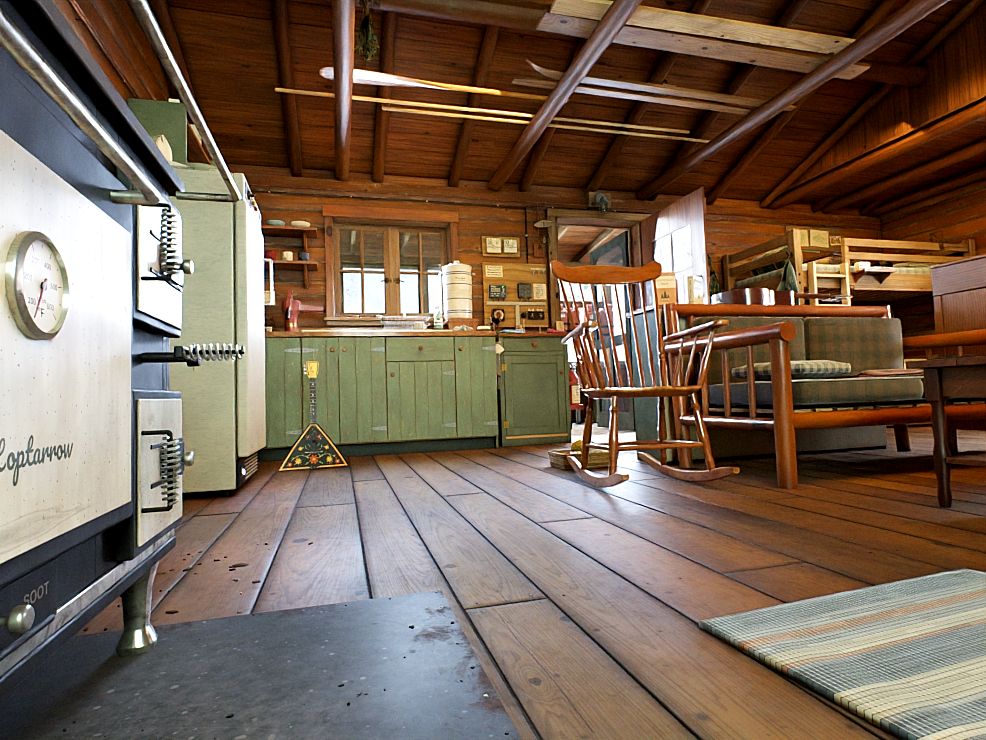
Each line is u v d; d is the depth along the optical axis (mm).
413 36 3656
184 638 962
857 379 2310
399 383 4066
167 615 1076
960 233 5336
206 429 2416
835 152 5011
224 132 4197
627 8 2672
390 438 4026
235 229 2514
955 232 5375
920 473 2439
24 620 459
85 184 591
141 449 766
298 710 724
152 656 896
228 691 779
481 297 4890
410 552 1461
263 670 837
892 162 4931
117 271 662
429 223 4836
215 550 1547
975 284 2936
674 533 1563
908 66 4179
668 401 2998
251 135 4253
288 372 3870
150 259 818
